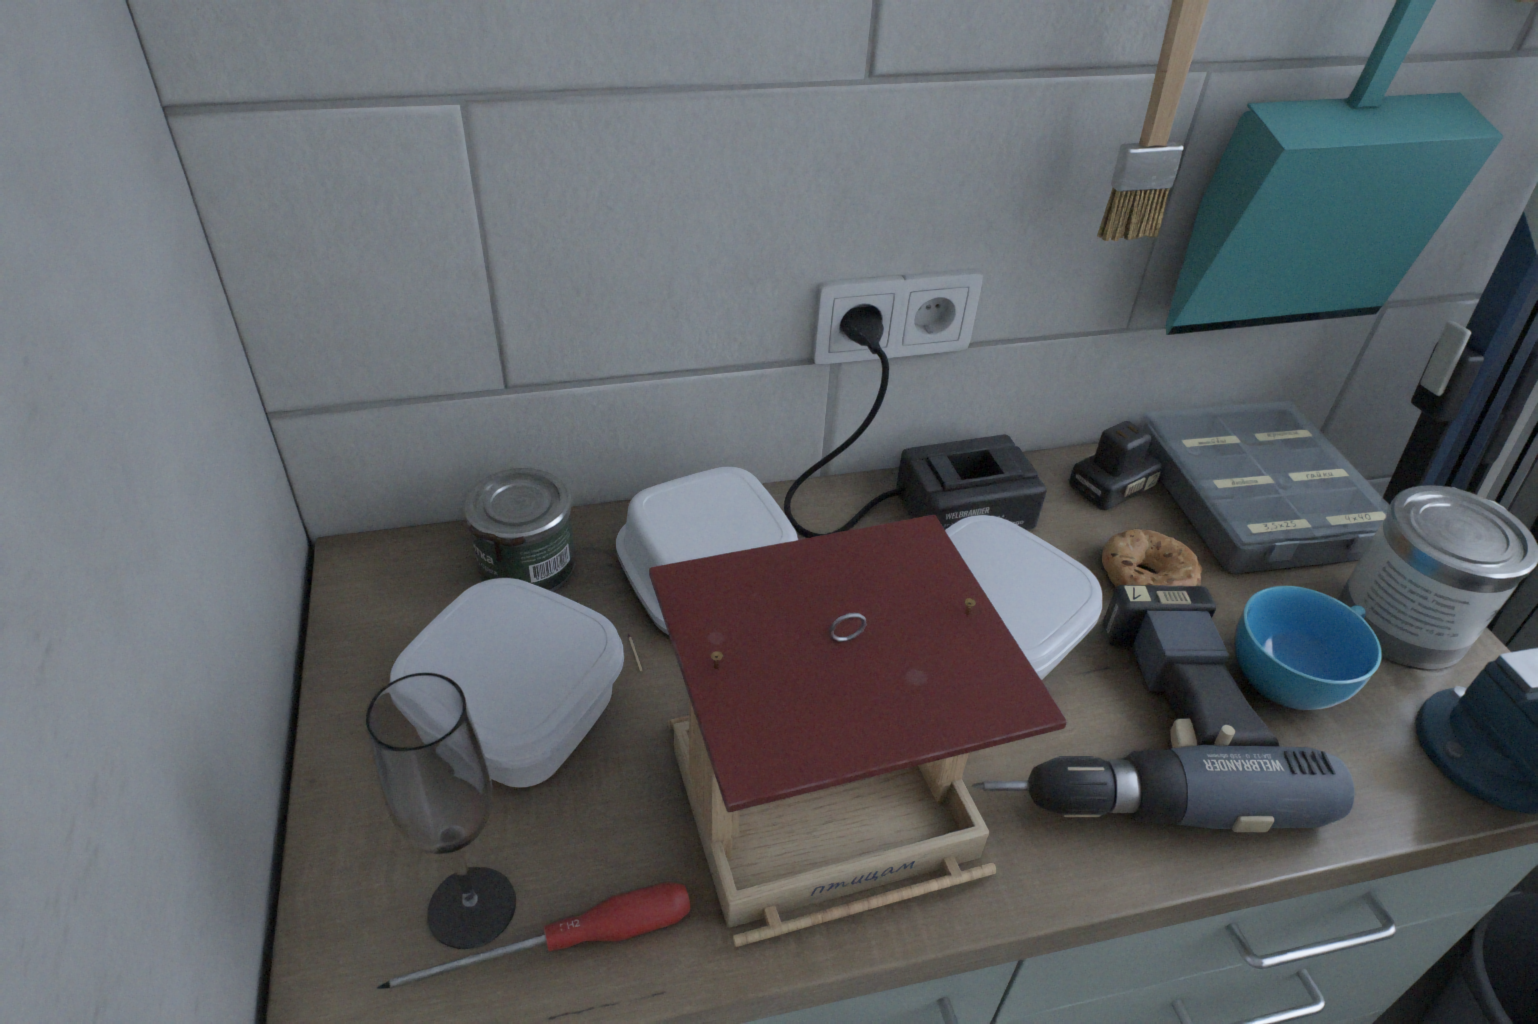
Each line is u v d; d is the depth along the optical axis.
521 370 0.905
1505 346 0.996
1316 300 0.991
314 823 0.751
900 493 1.027
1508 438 1.104
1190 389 1.114
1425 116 0.871
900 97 0.822
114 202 0.596
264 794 0.737
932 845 0.721
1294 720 0.859
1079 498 1.056
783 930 0.692
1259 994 0.971
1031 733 0.615
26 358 0.467
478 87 0.743
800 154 0.834
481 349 0.883
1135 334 1.045
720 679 0.631
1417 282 1.087
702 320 0.915
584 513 1.007
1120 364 1.067
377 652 0.869
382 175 0.769
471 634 0.797
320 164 0.753
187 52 0.686
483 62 0.733
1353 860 0.765
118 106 0.622
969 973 0.774
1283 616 0.897
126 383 0.579
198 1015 0.567
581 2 0.722
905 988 0.765
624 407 0.958
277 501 0.878
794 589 0.690
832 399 1.011
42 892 0.422
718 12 0.748
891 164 0.858
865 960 0.694
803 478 1.015
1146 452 1.102
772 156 0.830
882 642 0.659
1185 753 0.762
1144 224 0.868
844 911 0.703
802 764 0.589
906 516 1.025
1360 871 0.775
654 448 0.998
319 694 0.835
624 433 0.977
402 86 0.731
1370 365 1.155
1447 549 0.847
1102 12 0.814
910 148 0.853
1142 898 0.736
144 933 0.512
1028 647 0.814
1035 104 0.853
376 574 0.935
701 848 0.749
